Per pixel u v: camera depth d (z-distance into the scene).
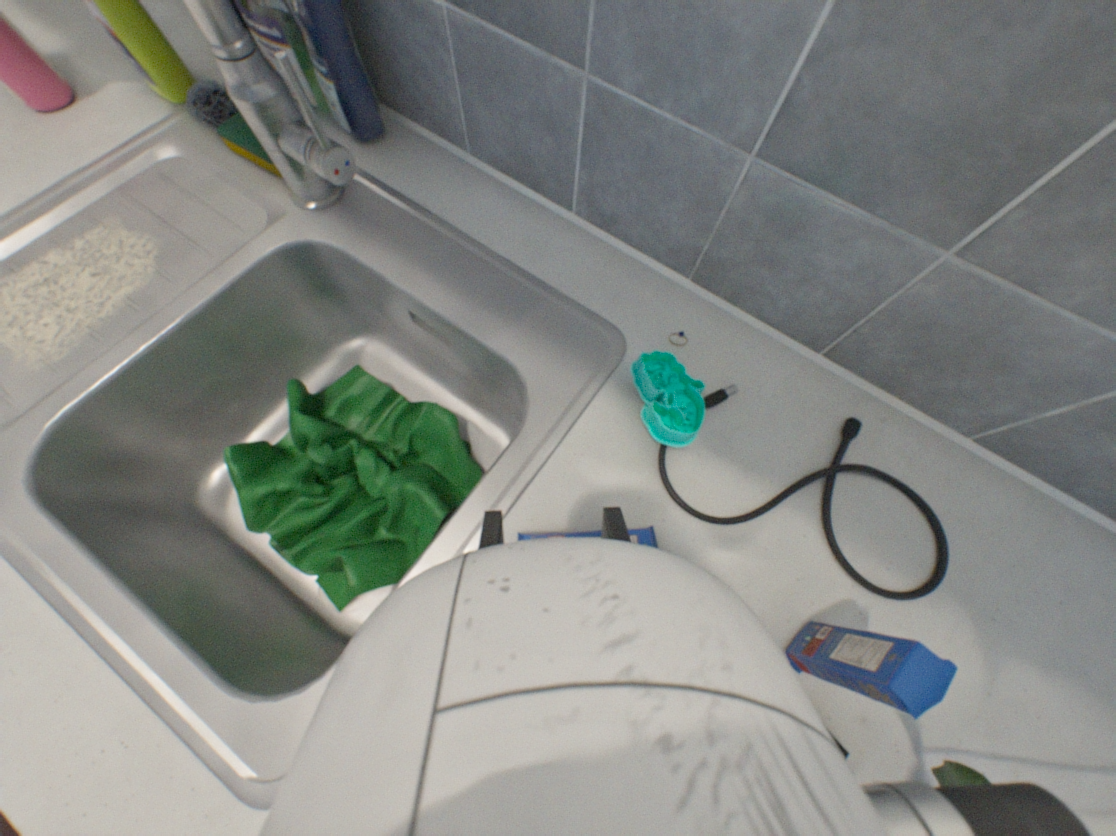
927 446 0.396
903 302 0.332
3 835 0.860
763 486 0.376
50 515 0.343
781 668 0.057
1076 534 0.372
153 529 0.421
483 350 0.424
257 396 0.531
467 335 0.420
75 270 0.430
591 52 0.325
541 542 0.068
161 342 0.404
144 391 0.415
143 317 0.415
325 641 0.447
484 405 0.563
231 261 0.435
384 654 0.054
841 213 0.308
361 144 0.504
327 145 0.377
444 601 0.059
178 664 0.308
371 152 0.500
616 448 0.382
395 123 0.519
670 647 0.051
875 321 0.358
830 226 0.320
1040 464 0.371
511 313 0.427
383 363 0.589
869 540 0.363
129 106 0.509
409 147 0.505
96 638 0.310
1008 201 0.250
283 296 0.483
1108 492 0.354
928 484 0.383
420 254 0.448
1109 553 0.368
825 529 0.360
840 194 0.299
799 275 0.366
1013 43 0.205
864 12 0.226
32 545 0.332
